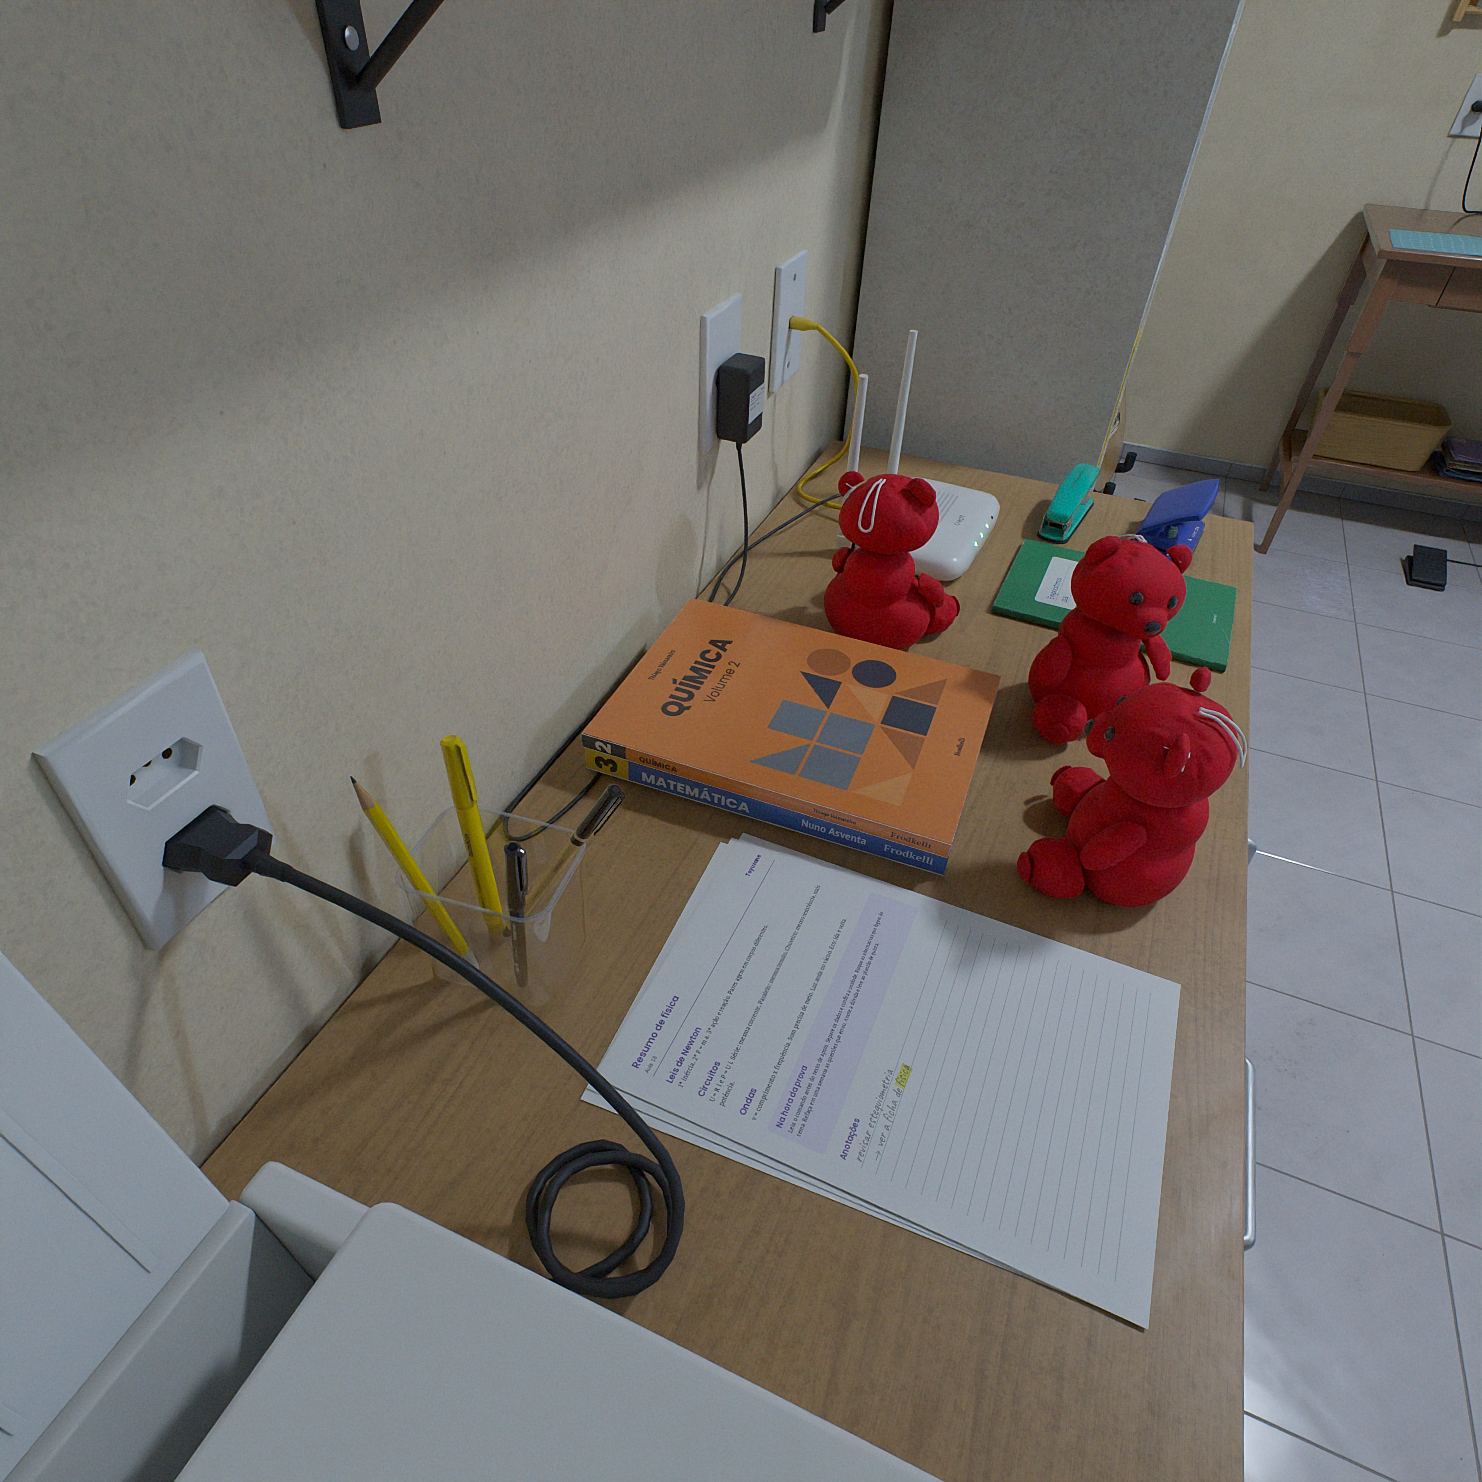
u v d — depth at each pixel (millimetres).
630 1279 449
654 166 653
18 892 371
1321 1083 1400
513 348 563
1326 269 2581
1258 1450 1061
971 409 1176
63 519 346
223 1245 323
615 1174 497
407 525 519
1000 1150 512
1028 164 1006
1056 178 1004
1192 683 585
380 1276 294
